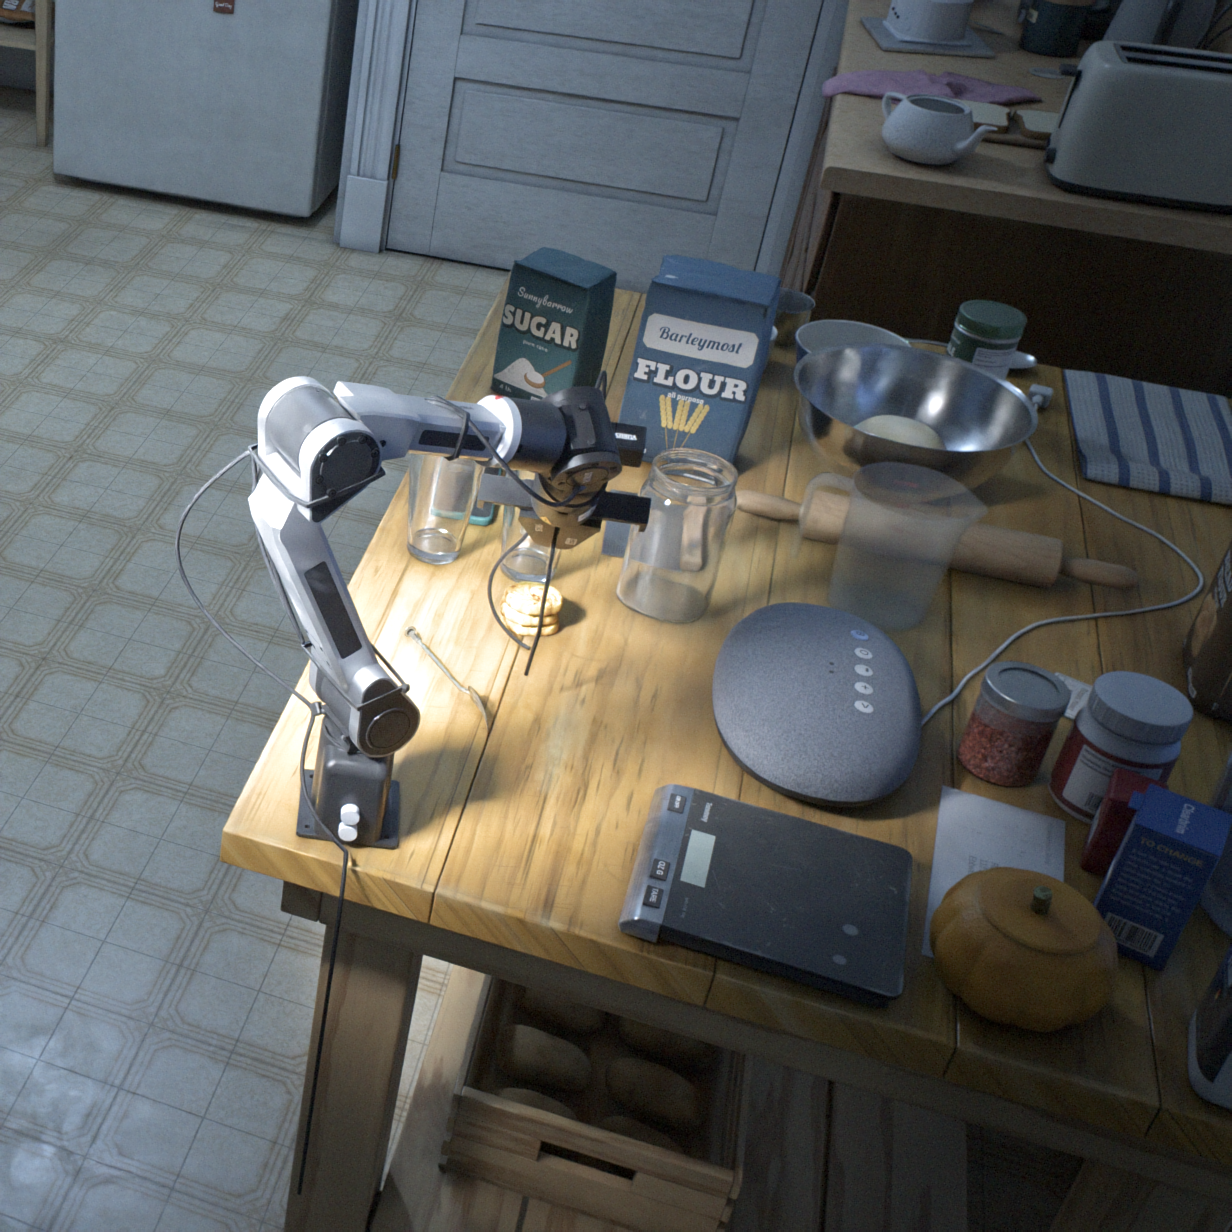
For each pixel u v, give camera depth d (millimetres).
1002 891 1373
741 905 1443
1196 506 2059
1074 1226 1561
